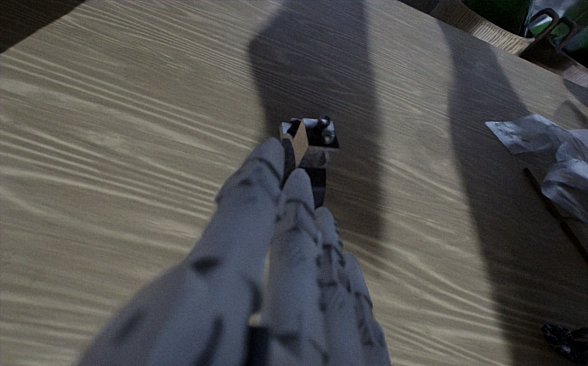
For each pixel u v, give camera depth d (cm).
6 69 17.1
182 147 17.8
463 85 39.1
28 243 12.3
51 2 21.9
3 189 13.2
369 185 21.3
